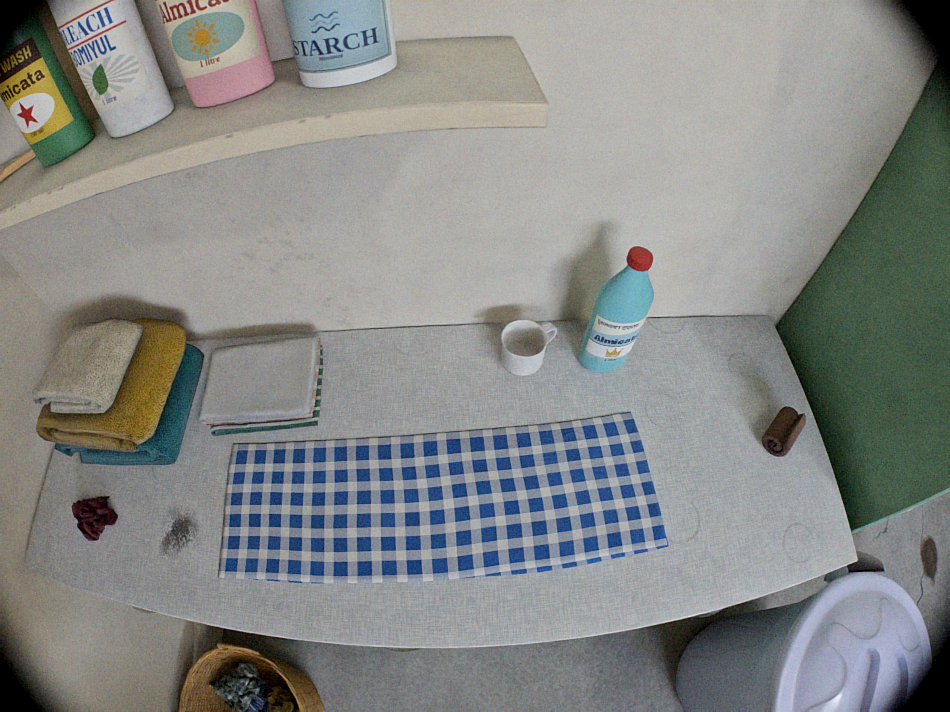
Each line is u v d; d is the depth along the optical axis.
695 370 0.719
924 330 0.418
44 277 0.583
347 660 1.127
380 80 0.298
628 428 0.658
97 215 0.500
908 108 0.362
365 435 0.667
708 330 0.770
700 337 0.760
